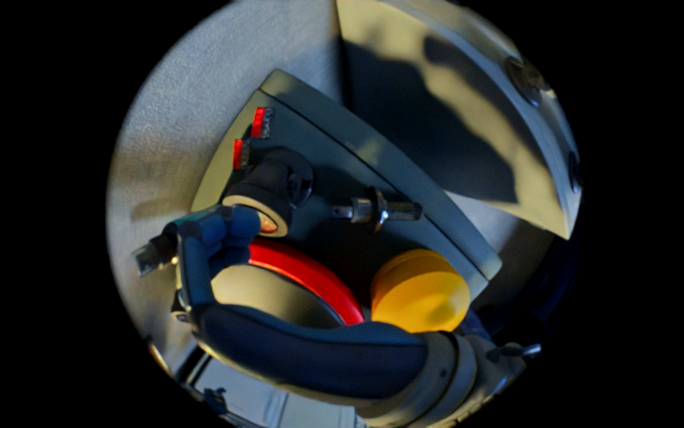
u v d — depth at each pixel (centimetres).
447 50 11.9
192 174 18.3
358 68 29.7
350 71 33.1
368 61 24.9
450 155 37.4
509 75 9.9
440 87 19.3
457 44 10.2
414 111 32.3
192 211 21.5
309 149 19.1
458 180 46.6
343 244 20.9
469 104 17.7
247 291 17.4
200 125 14.4
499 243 100.2
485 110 16.0
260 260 16.5
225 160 19.8
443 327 15.6
